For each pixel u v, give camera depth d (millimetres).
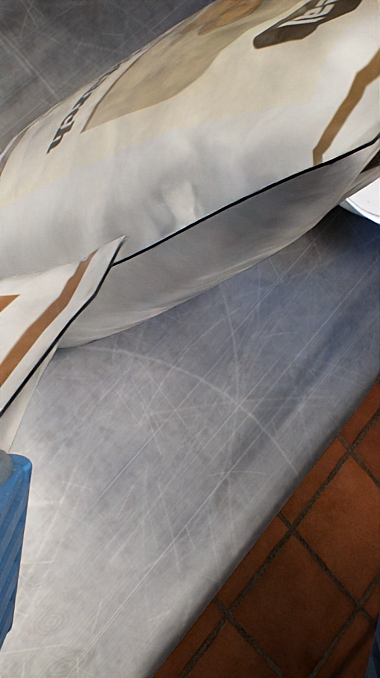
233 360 544
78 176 387
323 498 1705
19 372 273
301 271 574
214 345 540
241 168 306
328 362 574
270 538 1644
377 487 1761
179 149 335
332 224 590
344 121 281
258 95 316
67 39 525
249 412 545
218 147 317
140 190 351
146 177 348
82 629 483
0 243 434
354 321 587
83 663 481
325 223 587
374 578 1731
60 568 482
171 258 356
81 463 495
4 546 123
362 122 275
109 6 540
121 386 511
